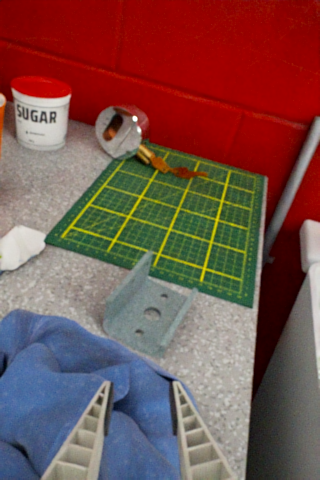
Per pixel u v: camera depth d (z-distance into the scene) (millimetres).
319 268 563
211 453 153
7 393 223
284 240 699
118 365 268
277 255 719
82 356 282
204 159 637
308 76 550
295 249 703
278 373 574
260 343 848
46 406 225
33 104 517
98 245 418
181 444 154
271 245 684
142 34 570
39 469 201
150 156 568
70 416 211
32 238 383
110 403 182
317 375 410
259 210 543
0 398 222
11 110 645
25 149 553
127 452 221
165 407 252
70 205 469
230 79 575
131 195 509
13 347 248
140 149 567
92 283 377
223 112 603
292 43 533
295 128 592
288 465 429
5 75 651
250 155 630
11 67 641
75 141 603
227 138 623
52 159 546
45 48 612
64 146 583
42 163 532
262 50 546
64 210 459
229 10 529
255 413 660
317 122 557
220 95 590
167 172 578
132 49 584
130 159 587
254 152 625
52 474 136
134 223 462
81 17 576
